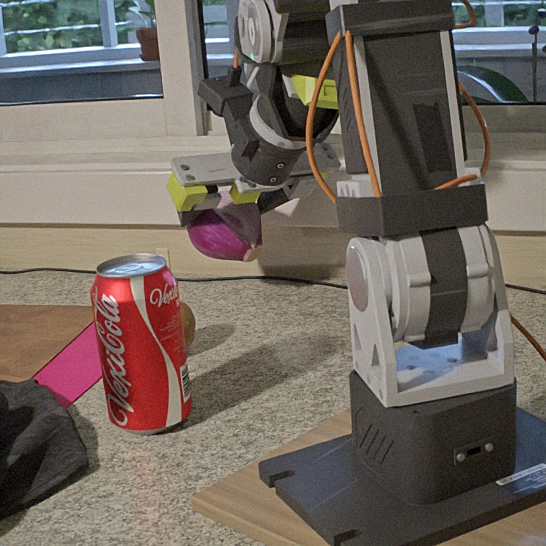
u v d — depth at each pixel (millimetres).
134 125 1115
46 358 862
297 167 885
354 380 590
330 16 561
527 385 738
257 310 944
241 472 629
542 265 947
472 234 542
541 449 603
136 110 1109
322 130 816
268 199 938
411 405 551
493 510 545
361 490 578
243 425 717
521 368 768
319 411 729
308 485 589
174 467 665
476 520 541
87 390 797
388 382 543
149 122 1108
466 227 543
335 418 691
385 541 525
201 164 843
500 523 546
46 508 623
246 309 950
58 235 1121
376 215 532
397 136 553
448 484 557
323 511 560
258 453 675
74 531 595
